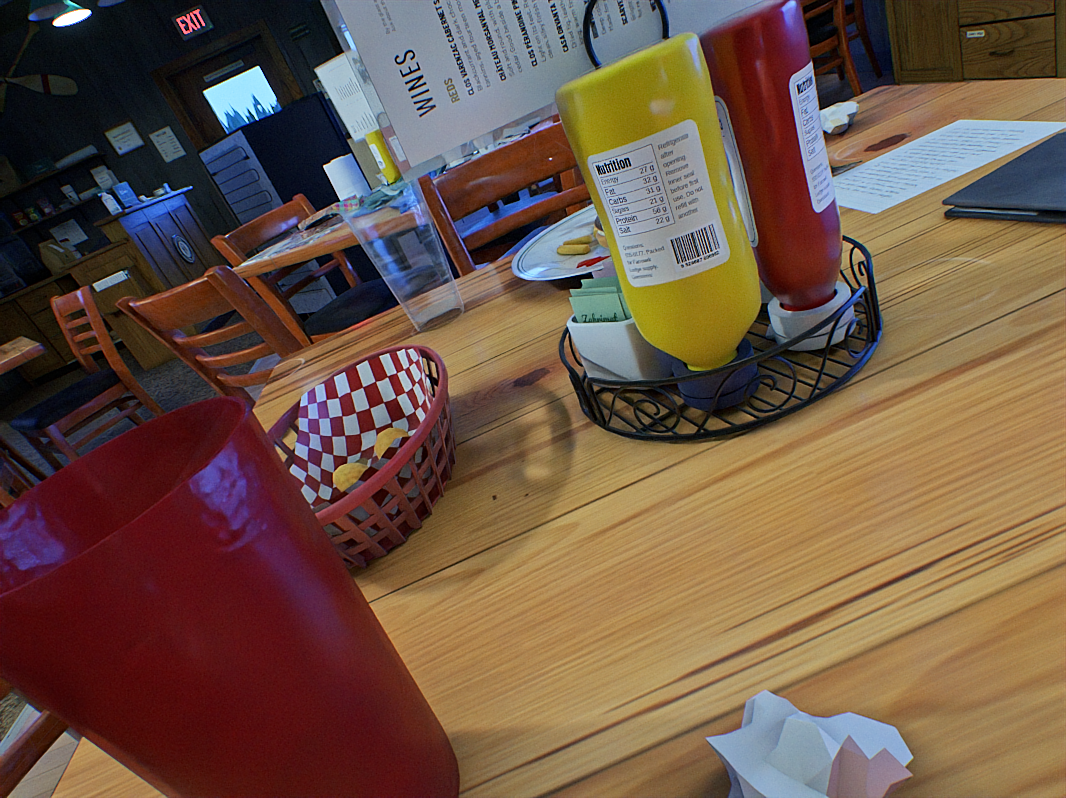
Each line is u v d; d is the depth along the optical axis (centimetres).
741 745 19.0
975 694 20.5
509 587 32.9
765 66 31.0
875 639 23.3
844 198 59.5
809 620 24.9
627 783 22.3
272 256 196.5
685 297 34.3
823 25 400.5
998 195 45.4
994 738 19.3
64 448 285.7
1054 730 18.9
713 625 26.3
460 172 125.7
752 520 30.4
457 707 27.8
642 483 35.8
